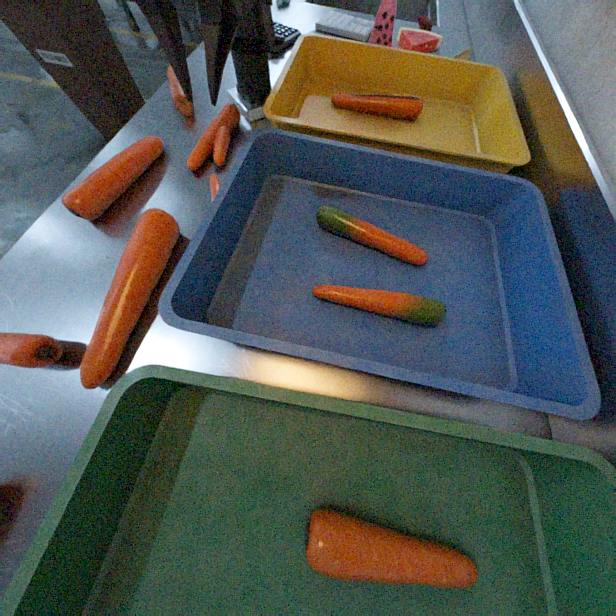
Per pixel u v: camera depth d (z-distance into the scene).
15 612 0.112
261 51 0.324
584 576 0.153
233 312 0.239
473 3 0.597
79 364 0.213
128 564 0.159
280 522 0.173
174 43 0.208
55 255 0.256
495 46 0.448
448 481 0.191
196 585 0.157
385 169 0.286
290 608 0.156
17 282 0.241
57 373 0.208
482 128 0.385
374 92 0.434
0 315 0.226
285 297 0.249
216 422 0.197
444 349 0.237
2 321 0.224
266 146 0.287
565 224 0.240
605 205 0.207
